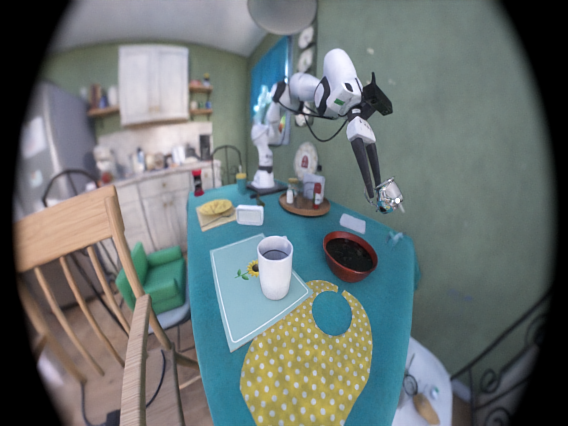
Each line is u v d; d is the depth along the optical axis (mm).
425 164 489
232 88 1734
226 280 314
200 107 1434
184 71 1036
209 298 264
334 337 218
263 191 925
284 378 164
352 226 604
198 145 1678
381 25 436
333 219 679
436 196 467
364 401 123
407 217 620
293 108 671
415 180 551
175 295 469
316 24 740
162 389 170
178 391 187
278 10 431
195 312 225
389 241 516
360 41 569
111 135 796
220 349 184
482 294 264
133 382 83
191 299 250
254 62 1578
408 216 614
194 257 361
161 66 847
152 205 1052
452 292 412
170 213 1222
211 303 256
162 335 236
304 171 1201
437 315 481
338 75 278
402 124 543
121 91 634
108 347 130
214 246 433
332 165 999
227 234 503
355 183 873
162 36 803
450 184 396
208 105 1494
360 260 342
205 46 1241
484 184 249
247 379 156
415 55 369
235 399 130
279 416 121
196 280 291
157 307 413
